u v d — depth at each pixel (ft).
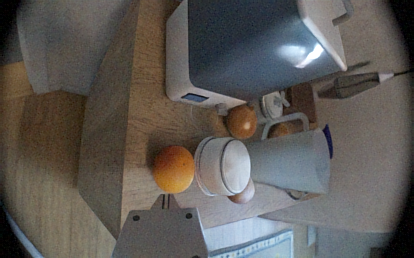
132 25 1.293
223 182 1.017
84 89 3.208
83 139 2.899
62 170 2.971
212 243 4.778
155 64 1.242
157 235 0.440
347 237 7.827
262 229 6.203
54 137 2.961
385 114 2.506
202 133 1.419
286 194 2.096
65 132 3.085
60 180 2.928
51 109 2.983
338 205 2.877
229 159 1.050
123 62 1.338
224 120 1.599
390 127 2.432
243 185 1.113
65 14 1.573
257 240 5.920
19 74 2.674
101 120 1.746
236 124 1.440
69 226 2.897
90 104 2.679
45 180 2.780
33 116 2.786
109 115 1.479
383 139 2.495
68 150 3.078
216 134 1.513
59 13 1.527
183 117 1.327
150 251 0.386
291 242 7.313
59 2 1.406
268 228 6.431
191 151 1.329
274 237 6.565
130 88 1.110
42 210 2.677
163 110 1.231
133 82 1.125
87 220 3.097
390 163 2.376
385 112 2.508
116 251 0.376
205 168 1.079
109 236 3.284
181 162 1.000
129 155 1.048
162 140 1.195
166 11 1.364
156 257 0.370
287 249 7.055
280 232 6.862
